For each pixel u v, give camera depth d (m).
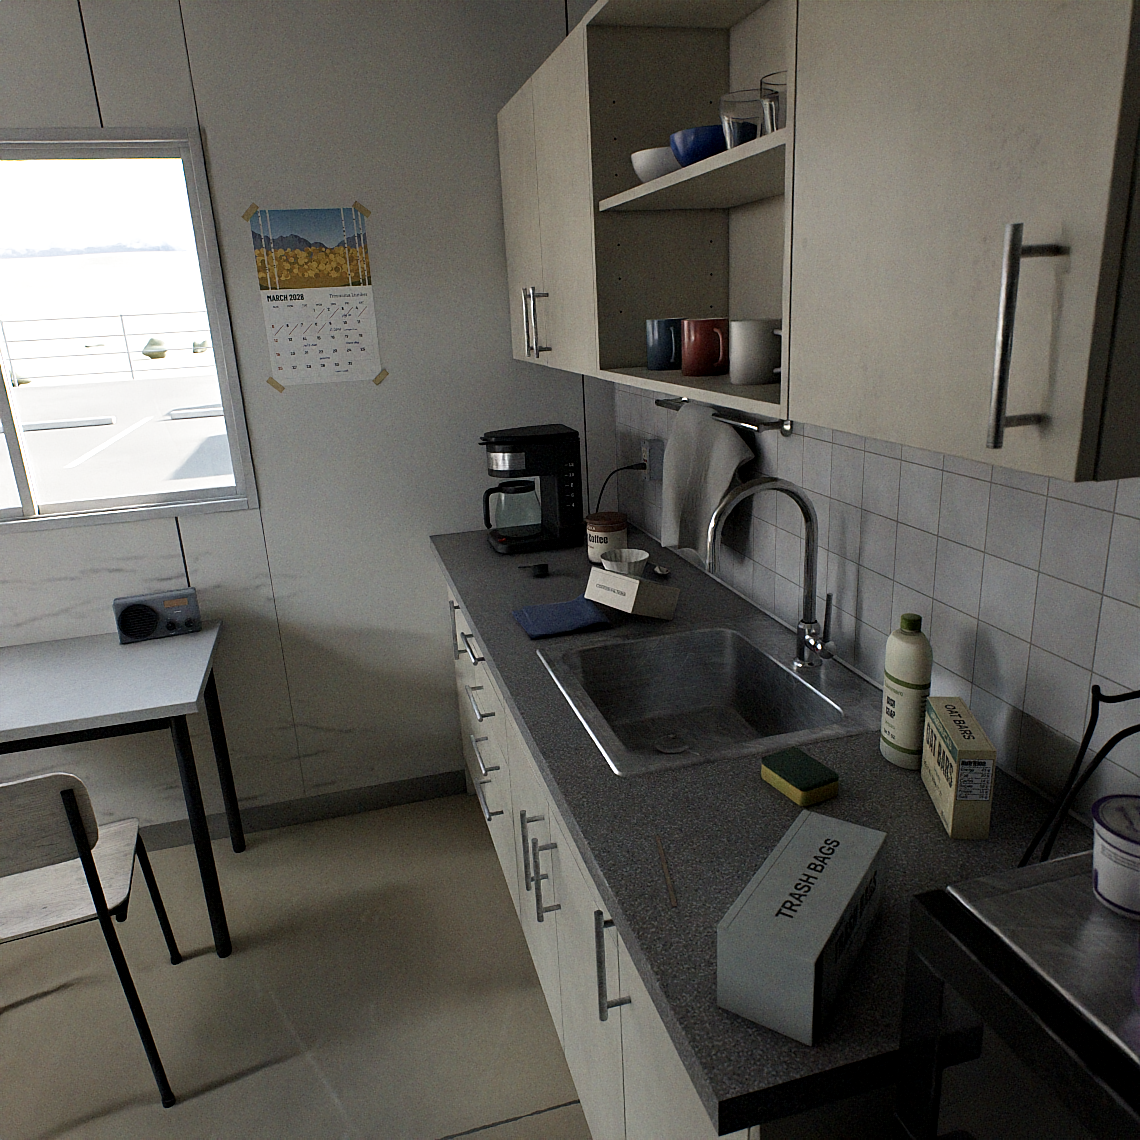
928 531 1.343
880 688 1.516
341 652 2.738
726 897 1.013
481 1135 1.748
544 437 2.373
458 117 2.411
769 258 1.659
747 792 1.224
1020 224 0.649
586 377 2.705
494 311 2.578
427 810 2.892
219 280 2.357
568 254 1.922
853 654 1.592
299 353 2.466
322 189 2.370
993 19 0.698
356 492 2.615
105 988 2.190
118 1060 1.973
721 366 1.540
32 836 1.634
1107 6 0.601
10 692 2.130
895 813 1.157
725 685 1.842
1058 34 0.642
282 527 2.586
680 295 1.813
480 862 2.607
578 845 1.175
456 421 2.636
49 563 2.446
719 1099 0.760
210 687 2.551
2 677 2.225
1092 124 0.624
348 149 2.361
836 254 0.947
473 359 2.600
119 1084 1.911
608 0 1.500
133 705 2.020
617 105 1.679
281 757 2.780
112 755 2.637
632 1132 1.257
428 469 2.653
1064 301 0.667
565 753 1.356
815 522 1.542
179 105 2.231
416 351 2.550
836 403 0.983
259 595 2.623
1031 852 1.038
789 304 1.054
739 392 1.265
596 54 1.644
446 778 2.950
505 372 2.635
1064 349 0.672
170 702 2.025
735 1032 0.828
